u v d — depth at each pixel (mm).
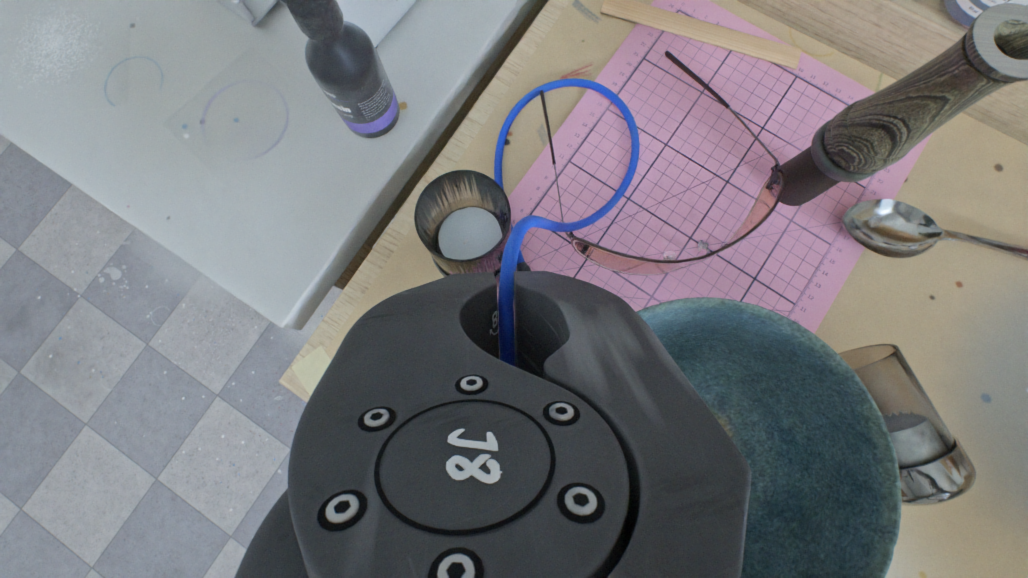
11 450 1154
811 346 199
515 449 59
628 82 324
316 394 72
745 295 294
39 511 1125
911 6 283
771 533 225
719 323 220
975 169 308
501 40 357
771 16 333
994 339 287
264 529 62
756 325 208
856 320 292
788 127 315
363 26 307
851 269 295
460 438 61
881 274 297
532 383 73
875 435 190
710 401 258
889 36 300
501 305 155
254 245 313
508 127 318
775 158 286
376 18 313
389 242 311
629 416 65
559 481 54
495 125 324
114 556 1101
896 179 305
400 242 310
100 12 351
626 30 335
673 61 321
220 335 1194
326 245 311
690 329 235
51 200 1278
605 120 319
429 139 341
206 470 1132
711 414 64
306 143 326
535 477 55
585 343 84
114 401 1169
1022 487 271
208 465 1134
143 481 1131
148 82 339
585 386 72
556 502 51
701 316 215
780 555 214
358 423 65
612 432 62
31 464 1146
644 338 86
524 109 326
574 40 335
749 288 295
